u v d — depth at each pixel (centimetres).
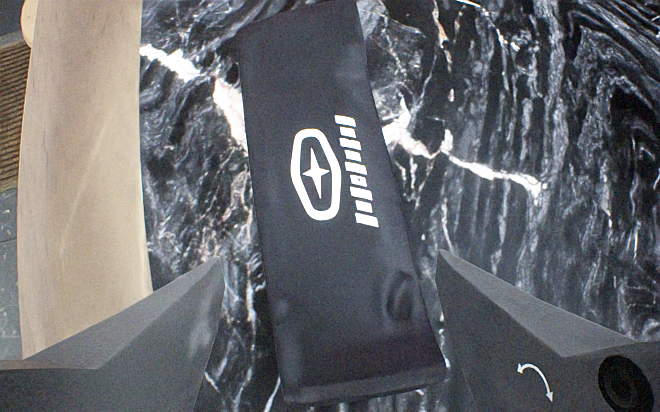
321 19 18.2
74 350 5.6
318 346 15.1
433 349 14.2
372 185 17.1
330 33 18.3
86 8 22.4
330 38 18.3
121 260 17.7
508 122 18.5
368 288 16.0
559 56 19.5
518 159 18.0
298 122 17.9
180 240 17.7
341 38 18.3
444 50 19.7
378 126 18.1
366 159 17.4
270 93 18.2
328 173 17.2
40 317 17.0
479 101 18.8
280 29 18.5
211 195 18.2
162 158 18.8
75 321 16.9
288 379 14.4
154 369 6.7
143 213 18.2
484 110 18.7
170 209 18.1
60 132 19.8
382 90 19.2
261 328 16.5
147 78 20.2
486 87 19.0
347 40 18.3
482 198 17.6
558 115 18.5
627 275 16.2
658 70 19.1
